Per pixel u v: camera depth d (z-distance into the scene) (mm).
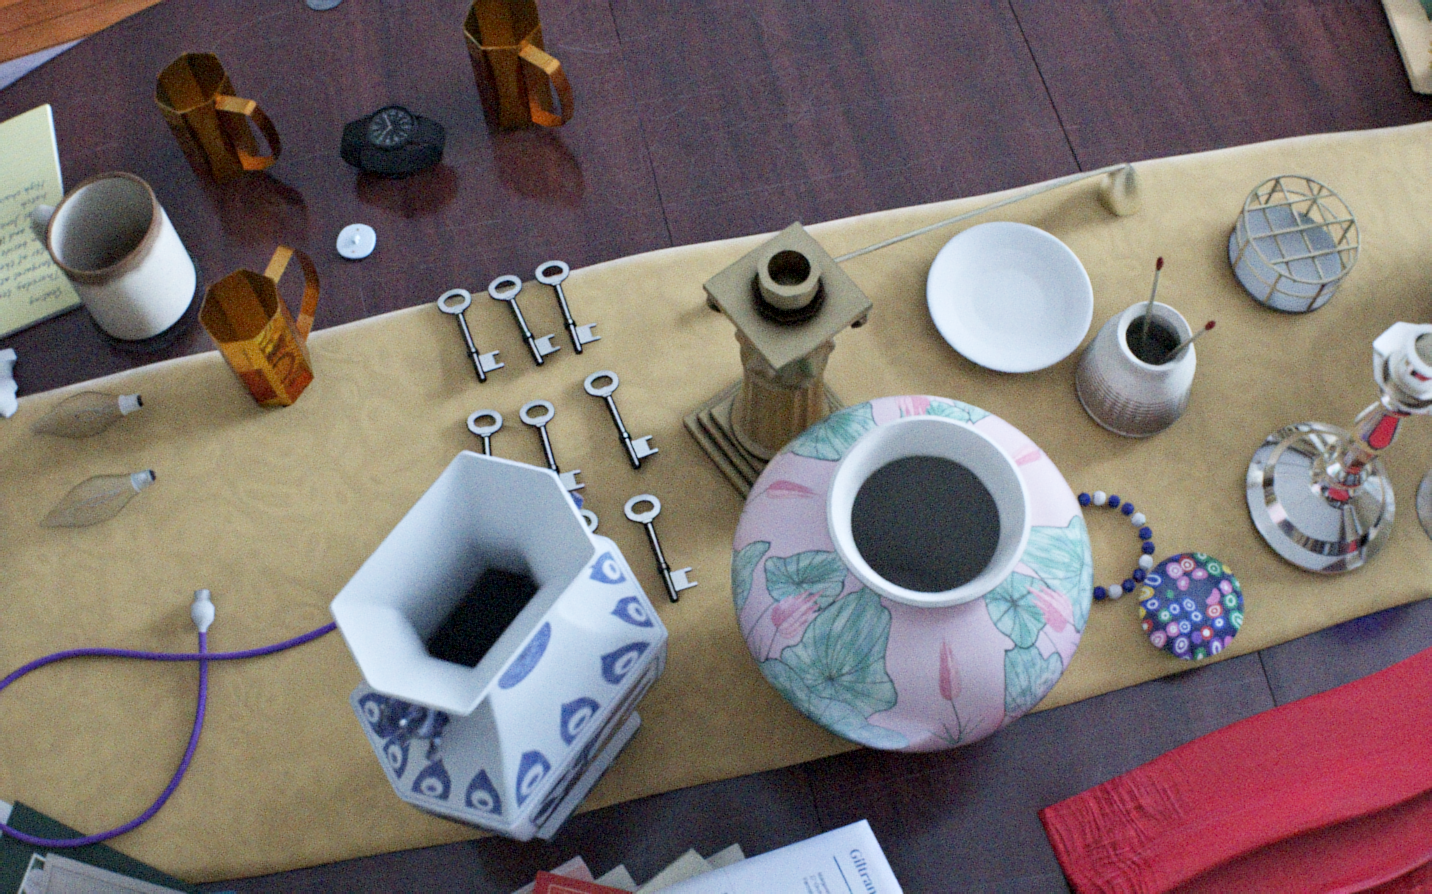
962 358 1075
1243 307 1088
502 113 1140
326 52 1190
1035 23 1189
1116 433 1052
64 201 1017
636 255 1108
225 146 1107
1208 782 958
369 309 1099
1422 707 972
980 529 962
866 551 993
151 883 933
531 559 722
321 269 1113
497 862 949
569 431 1058
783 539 825
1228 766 962
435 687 678
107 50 1201
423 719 730
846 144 1146
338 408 1066
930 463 943
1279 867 934
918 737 817
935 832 952
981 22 1190
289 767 970
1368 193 1124
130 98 1180
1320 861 934
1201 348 1075
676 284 1098
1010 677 803
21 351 1093
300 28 1201
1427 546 1013
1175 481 1037
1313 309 1083
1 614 1012
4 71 2134
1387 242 1109
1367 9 1200
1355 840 938
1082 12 1194
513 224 1123
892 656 796
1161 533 1023
